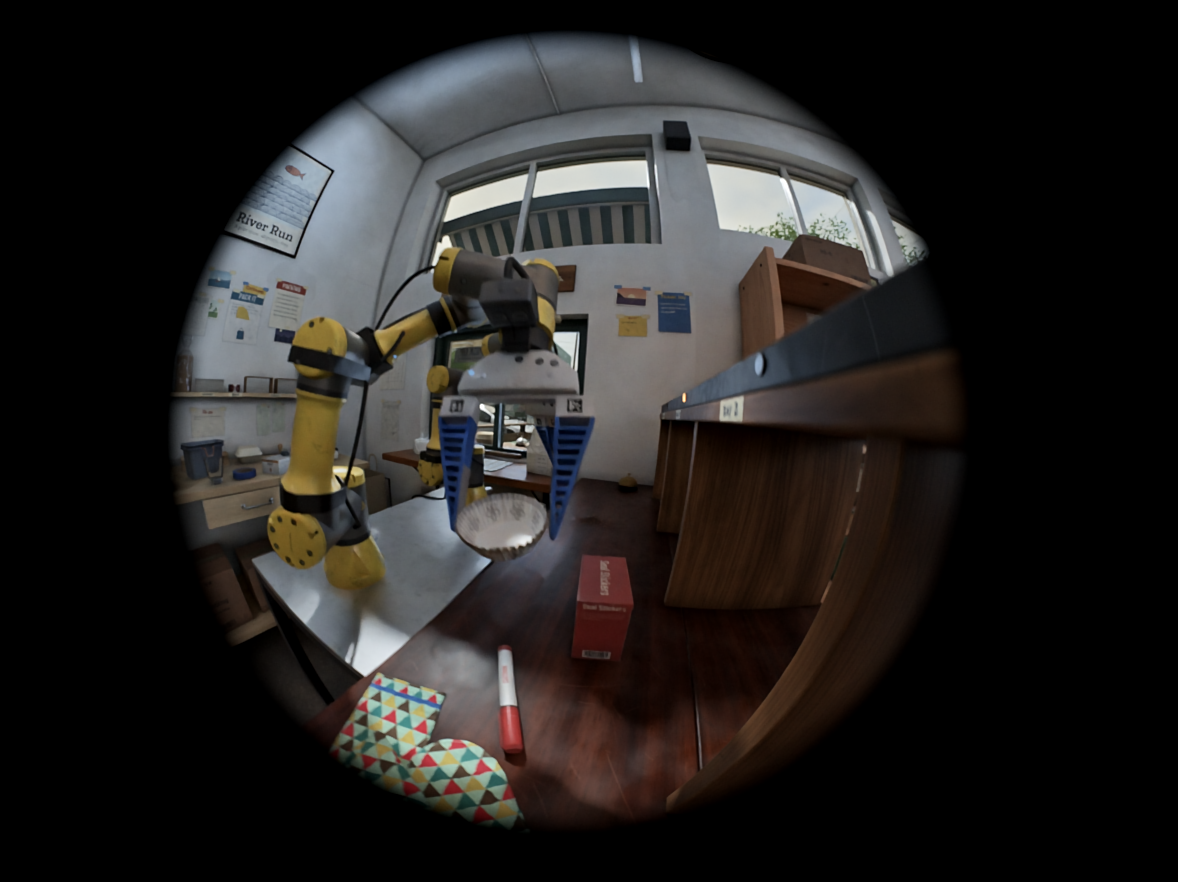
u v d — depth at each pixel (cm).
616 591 27.2
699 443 34.1
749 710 15.1
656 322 111.7
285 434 104.1
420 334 35.5
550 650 27.1
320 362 21.4
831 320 7.2
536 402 25.3
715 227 99.4
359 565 35.0
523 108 106.1
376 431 161.0
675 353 110.6
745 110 75.5
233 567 61.5
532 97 96.0
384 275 155.4
